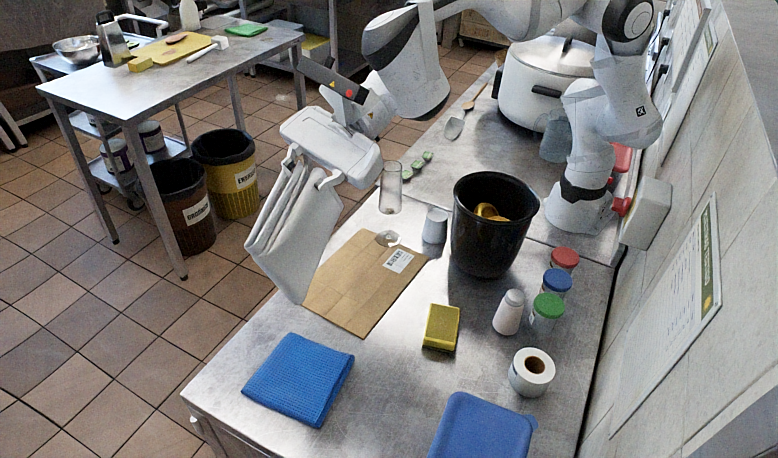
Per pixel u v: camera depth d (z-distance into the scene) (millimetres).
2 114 2812
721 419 355
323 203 790
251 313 2083
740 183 512
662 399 514
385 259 1127
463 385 889
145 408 1706
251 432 794
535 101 1569
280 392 841
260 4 3970
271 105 3611
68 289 2105
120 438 1605
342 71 3728
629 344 754
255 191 2553
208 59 2007
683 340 509
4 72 3101
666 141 1124
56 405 1674
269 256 639
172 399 1746
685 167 837
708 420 378
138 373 1815
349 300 1022
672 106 1244
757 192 452
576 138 1132
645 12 748
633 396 617
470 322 1004
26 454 1546
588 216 1226
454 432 725
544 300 968
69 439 1585
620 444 600
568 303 1064
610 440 655
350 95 674
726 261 476
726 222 518
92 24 3091
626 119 1002
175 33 2253
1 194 2602
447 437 718
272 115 3489
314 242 744
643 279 861
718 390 381
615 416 665
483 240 1000
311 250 733
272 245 652
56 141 3072
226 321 2041
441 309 982
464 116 1742
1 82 3099
